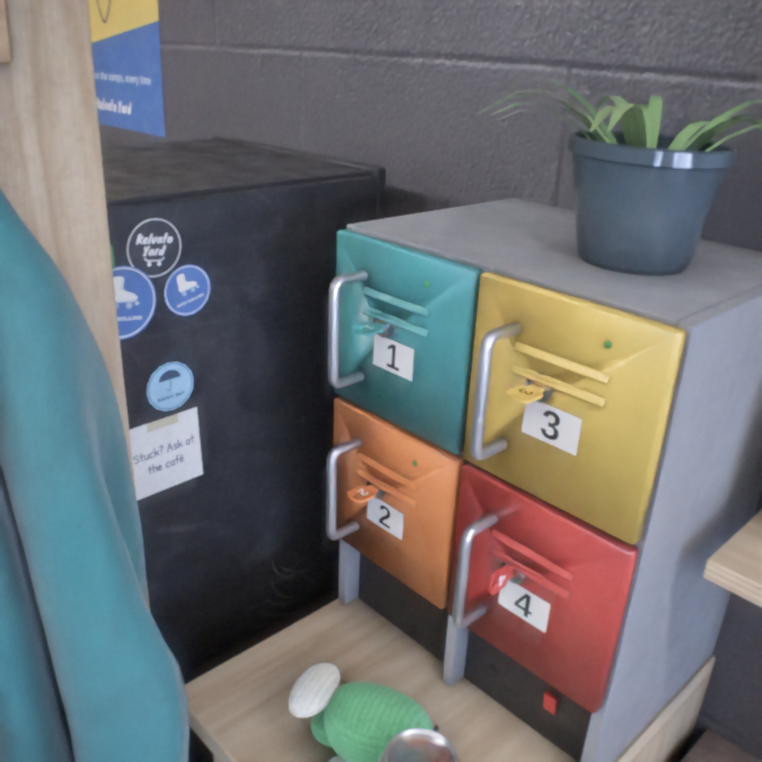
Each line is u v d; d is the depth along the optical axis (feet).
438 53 2.927
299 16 3.451
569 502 1.881
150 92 4.595
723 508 2.169
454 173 3.025
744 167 2.208
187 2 4.076
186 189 2.484
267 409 2.947
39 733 1.727
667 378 1.602
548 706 2.268
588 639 1.948
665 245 1.871
